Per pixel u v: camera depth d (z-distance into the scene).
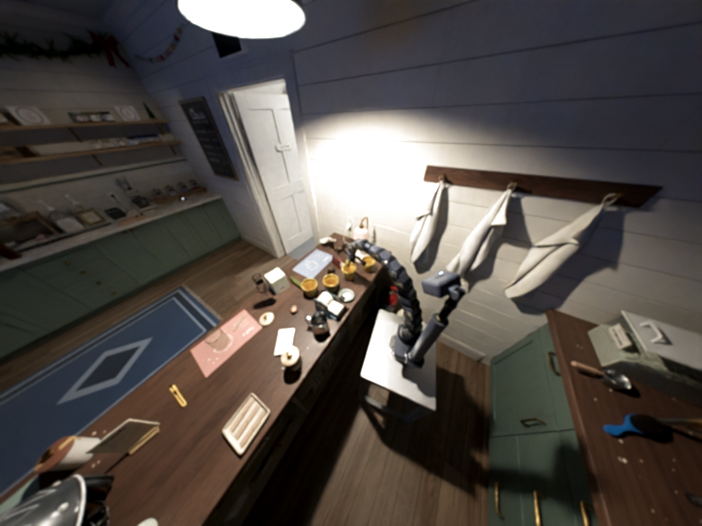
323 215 1.664
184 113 1.979
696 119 0.509
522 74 0.629
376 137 1.018
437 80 0.754
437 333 0.597
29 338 1.772
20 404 1.470
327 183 1.416
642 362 0.707
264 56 1.118
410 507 1.019
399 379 0.913
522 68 0.622
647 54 0.497
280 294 1.138
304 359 0.830
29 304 1.712
